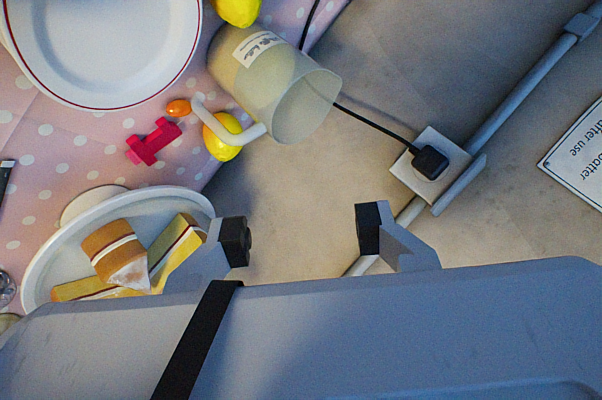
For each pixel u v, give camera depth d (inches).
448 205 21.54
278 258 25.59
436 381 3.70
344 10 26.16
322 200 24.83
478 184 21.04
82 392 4.10
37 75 12.66
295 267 24.97
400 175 21.34
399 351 3.98
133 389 4.05
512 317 4.07
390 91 23.94
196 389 3.97
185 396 3.67
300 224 25.26
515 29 21.28
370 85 24.57
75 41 13.16
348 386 3.79
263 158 27.25
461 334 4.02
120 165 21.14
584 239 18.54
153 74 15.99
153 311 4.80
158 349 4.39
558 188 19.34
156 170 23.26
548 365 3.64
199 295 4.93
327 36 26.43
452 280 4.54
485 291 4.36
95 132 18.67
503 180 20.53
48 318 4.92
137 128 20.25
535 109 20.31
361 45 25.24
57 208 20.12
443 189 20.28
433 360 3.86
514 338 3.89
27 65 12.24
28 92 15.23
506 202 20.32
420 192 20.75
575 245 18.67
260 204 26.80
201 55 19.90
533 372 3.61
